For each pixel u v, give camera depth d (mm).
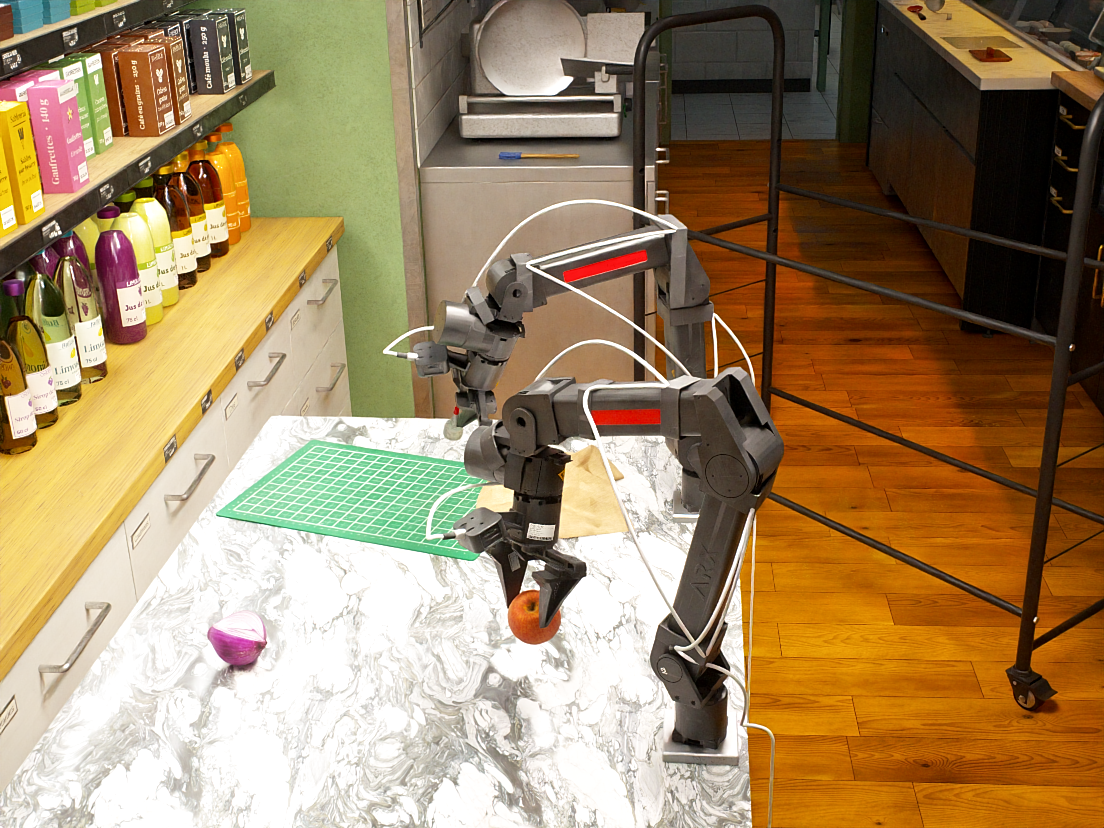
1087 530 3533
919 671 2975
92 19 2264
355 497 2213
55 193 2244
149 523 2215
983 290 4757
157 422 2305
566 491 2172
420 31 3479
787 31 8992
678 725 1587
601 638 1820
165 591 1961
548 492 1571
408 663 1777
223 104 2936
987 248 4697
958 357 4665
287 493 2232
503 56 3800
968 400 4325
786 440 4085
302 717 1676
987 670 2972
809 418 4228
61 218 2151
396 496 2212
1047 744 2733
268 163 3470
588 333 3663
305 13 3317
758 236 6055
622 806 1510
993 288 4751
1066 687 2908
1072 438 4047
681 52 9094
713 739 1577
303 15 3319
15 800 1546
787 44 9025
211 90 3031
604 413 1484
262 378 2847
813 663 3013
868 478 3839
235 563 2030
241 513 2171
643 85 3281
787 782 2647
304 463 2335
